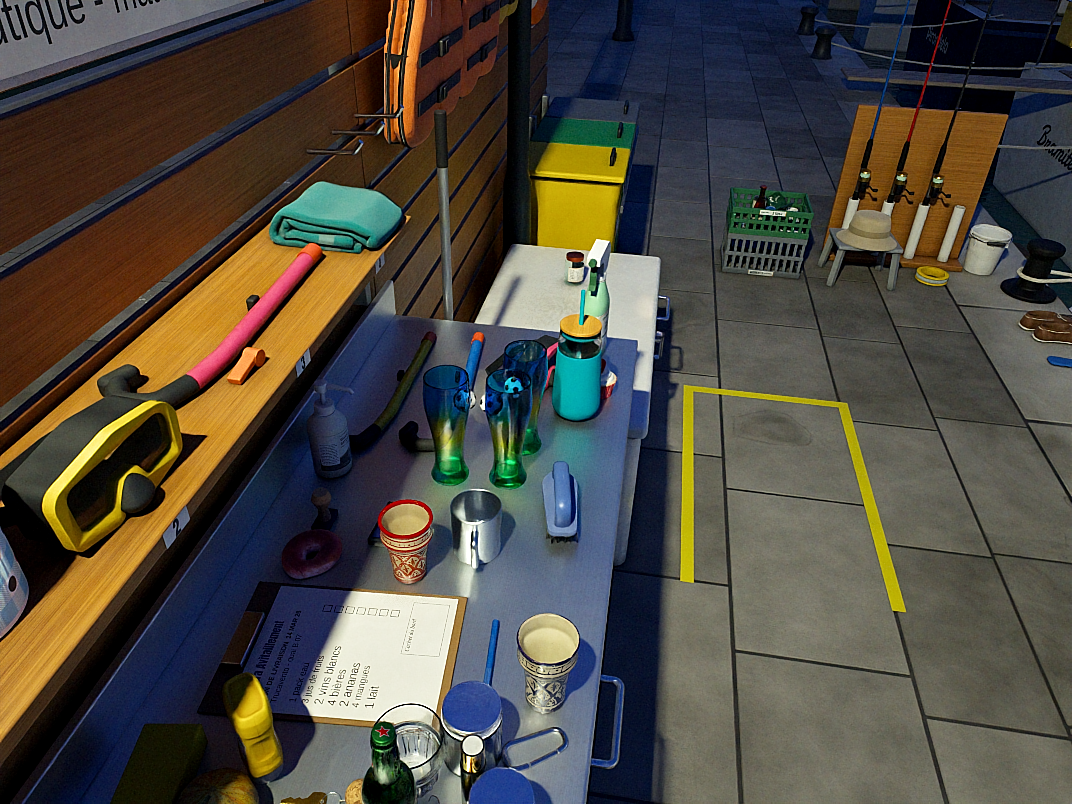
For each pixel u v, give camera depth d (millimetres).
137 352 951
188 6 999
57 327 853
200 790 856
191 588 1121
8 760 854
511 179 3022
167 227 1027
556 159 3324
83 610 632
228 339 936
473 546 1184
